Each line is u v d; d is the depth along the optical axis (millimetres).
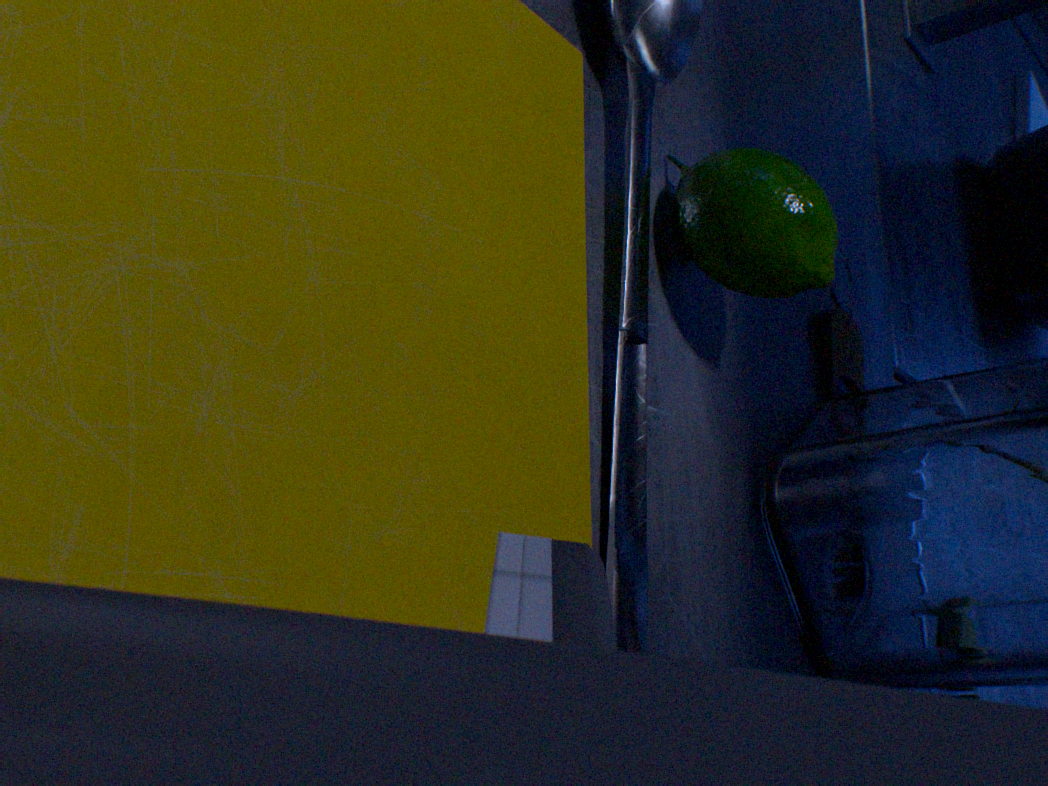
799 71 680
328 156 321
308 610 287
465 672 72
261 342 290
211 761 62
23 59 253
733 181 488
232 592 270
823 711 73
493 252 373
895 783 66
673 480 486
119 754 61
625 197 474
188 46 289
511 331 373
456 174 365
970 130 951
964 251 880
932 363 777
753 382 562
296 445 293
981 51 1021
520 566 128
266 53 309
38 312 244
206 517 268
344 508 302
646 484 454
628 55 508
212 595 265
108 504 249
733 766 66
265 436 286
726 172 491
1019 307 931
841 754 69
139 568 252
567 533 378
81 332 251
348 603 297
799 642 550
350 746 64
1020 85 1095
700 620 483
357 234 324
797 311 619
